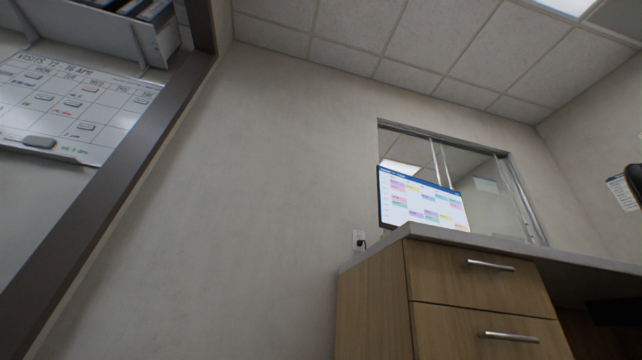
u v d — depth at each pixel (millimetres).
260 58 1922
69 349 796
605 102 1908
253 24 1846
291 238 1187
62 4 1294
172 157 1264
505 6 1606
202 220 1127
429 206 1136
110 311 873
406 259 594
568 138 2113
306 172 1426
